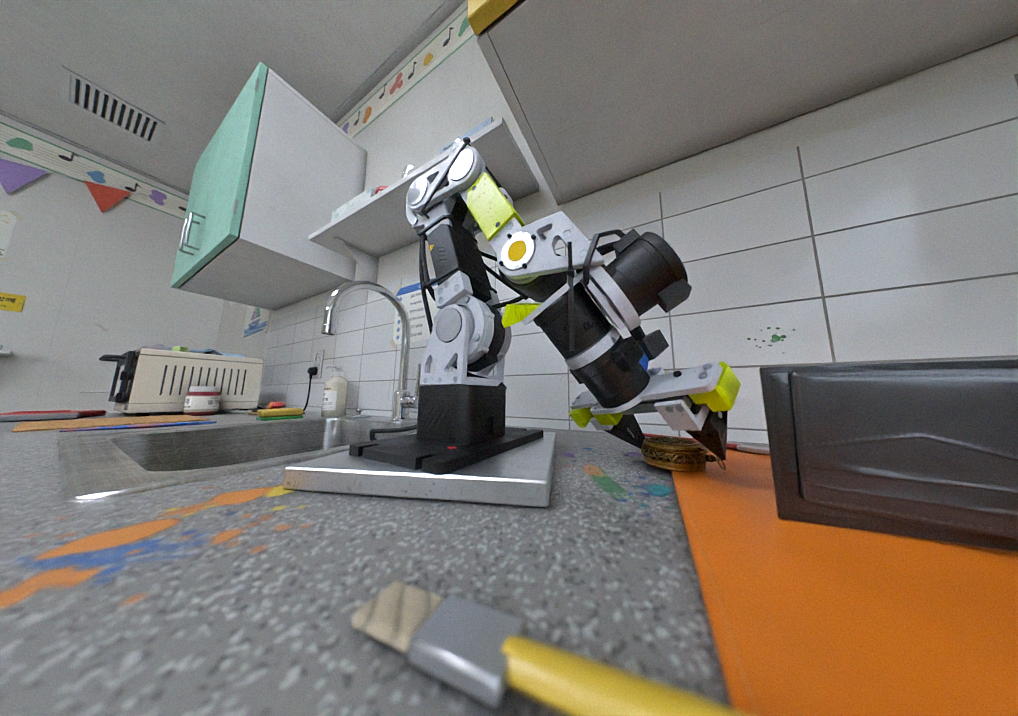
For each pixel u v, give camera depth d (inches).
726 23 12.05
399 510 6.23
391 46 40.02
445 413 9.63
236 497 6.96
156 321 63.78
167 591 3.68
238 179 29.11
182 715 2.26
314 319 44.05
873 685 2.38
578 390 20.35
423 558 4.42
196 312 69.54
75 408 54.17
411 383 30.00
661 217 18.98
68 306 54.16
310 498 6.94
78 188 55.90
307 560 4.36
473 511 6.18
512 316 8.64
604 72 13.90
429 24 37.32
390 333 33.17
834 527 5.19
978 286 11.90
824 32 12.35
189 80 44.40
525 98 15.12
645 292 7.49
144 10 36.29
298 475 7.44
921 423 4.70
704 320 16.89
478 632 2.71
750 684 2.38
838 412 5.20
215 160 37.07
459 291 10.22
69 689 2.46
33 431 19.02
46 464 10.22
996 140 12.17
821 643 2.78
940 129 13.05
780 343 14.95
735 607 3.24
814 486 5.26
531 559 4.40
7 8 36.11
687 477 8.29
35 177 51.45
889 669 2.52
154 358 31.28
